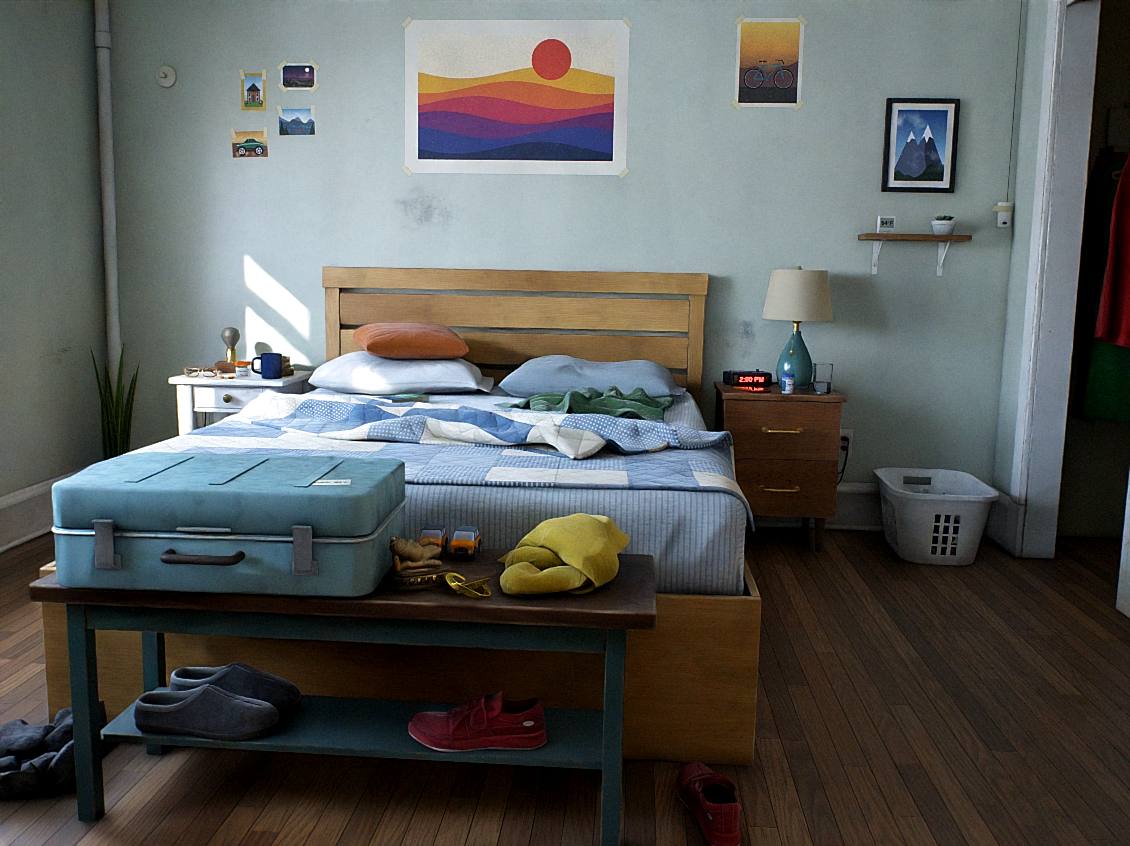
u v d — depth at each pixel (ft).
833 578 11.326
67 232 12.987
